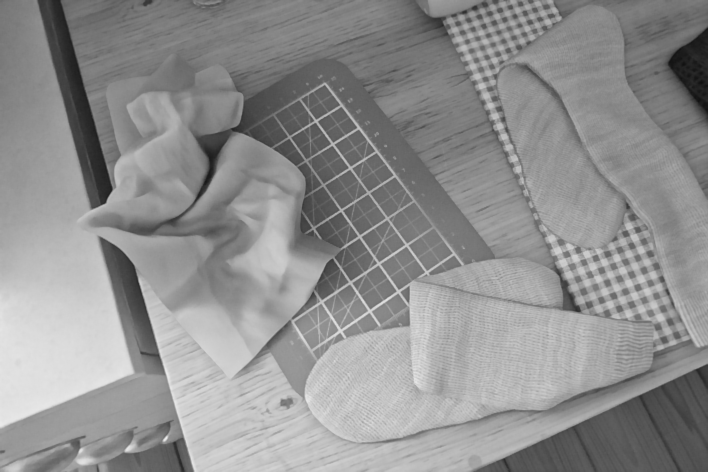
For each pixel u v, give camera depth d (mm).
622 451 1006
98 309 373
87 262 384
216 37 437
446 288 335
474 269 360
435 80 417
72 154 411
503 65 394
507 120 396
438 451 337
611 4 433
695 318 344
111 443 669
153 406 567
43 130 418
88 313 373
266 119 410
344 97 413
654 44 420
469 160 396
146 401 509
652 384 344
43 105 425
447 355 324
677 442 1007
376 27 434
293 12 442
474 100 411
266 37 435
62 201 399
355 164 396
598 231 366
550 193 375
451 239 376
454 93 413
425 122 407
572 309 361
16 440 421
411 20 435
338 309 364
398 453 338
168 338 365
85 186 403
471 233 377
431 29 432
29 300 377
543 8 431
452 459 336
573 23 389
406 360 346
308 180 393
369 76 421
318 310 365
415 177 391
